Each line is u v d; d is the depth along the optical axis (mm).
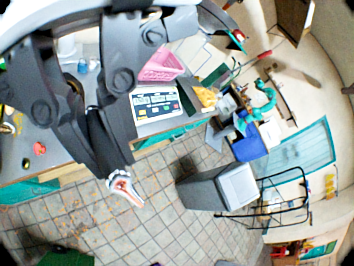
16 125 144
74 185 715
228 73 683
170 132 709
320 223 677
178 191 1266
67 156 262
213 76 780
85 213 658
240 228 1532
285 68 1568
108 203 831
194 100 650
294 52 1293
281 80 1714
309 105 1382
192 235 1087
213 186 893
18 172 113
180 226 1084
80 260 312
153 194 1123
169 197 1203
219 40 1033
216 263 948
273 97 1273
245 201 762
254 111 1458
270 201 1978
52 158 225
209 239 1157
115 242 662
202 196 997
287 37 918
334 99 877
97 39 495
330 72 796
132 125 56
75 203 645
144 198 1050
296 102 1592
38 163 183
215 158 1951
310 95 1318
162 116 513
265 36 1150
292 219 1486
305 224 1033
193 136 1873
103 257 503
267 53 468
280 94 1754
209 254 1021
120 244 674
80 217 609
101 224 691
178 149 1588
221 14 388
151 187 1149
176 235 1001
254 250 1421
